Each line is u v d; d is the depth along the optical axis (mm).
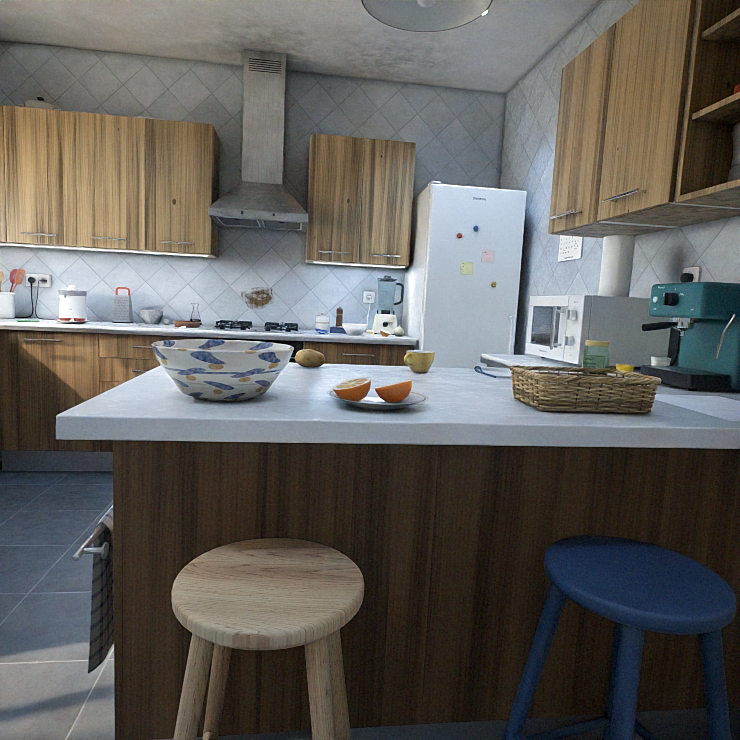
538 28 2983
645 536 1264
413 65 3512
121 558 1112
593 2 2711
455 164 3907
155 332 3195
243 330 3316
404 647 1219
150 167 3332
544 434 949
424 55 3366
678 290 1549
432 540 1196
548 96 3230
